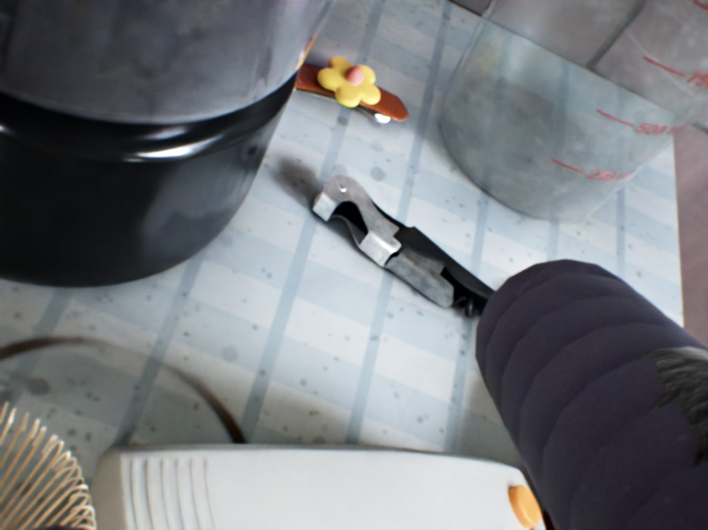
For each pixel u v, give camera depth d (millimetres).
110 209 291
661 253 470
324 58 452
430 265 383
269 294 358
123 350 320
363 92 422
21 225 290
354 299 373
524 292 72
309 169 405
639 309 63
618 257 455
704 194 611
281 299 359
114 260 313
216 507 219
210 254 358
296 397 337
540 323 65
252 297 354
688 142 583
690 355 53
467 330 388
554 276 72
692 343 57
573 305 64
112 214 293
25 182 276
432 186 430
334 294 371
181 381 322
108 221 295
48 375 304
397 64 472
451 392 366
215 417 319
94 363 313
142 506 210
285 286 363
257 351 341
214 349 334
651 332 57
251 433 321
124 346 321
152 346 325
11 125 263
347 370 352
